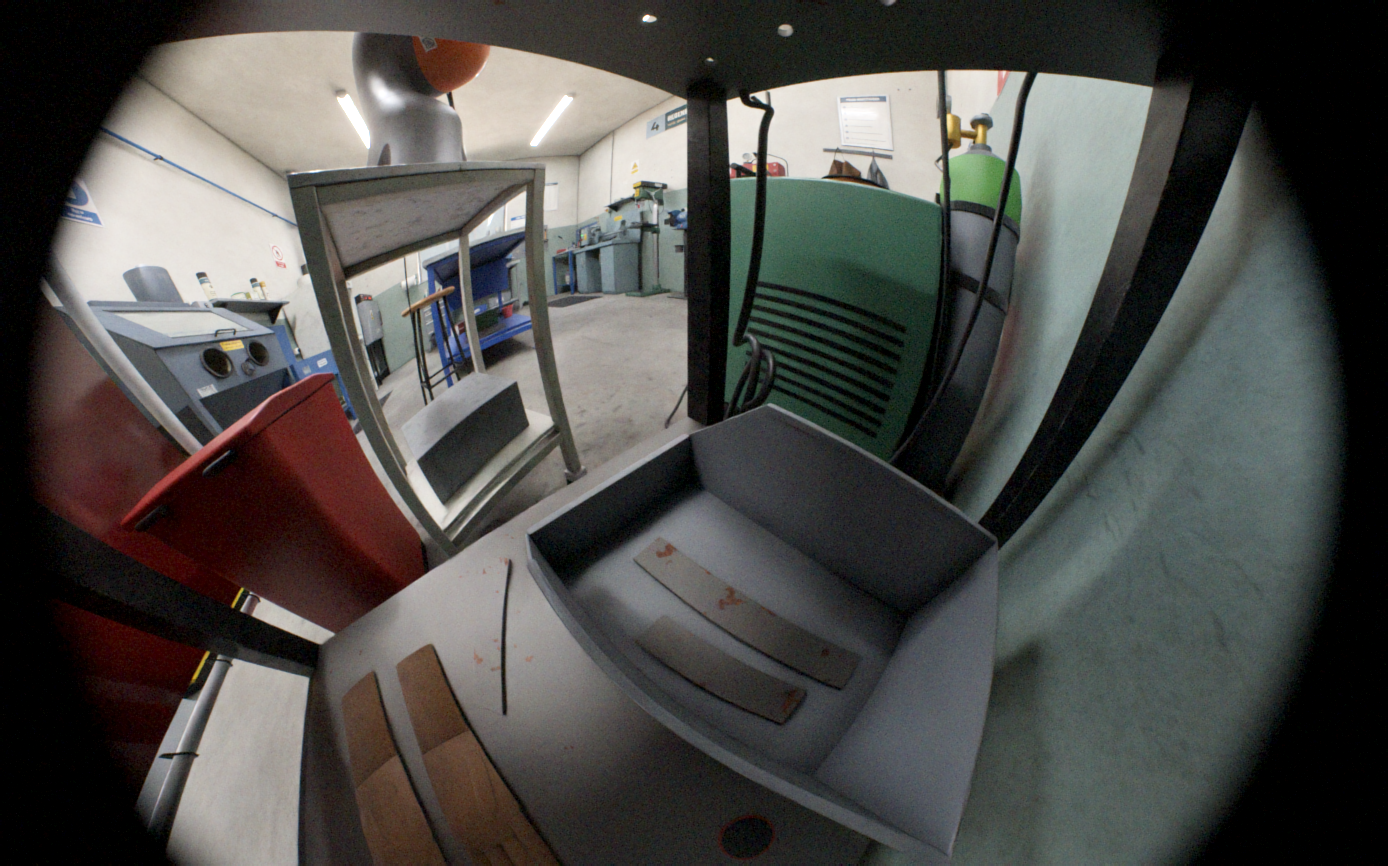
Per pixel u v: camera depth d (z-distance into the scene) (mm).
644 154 2116
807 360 555
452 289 745
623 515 303
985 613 60
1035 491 87
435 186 92
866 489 190
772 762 70
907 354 374
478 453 395
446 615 172
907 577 174
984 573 85
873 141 643
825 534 241
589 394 1059
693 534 303
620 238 2839
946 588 135
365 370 228
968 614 78
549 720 115
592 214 3459
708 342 384
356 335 178
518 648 174
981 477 312
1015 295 169
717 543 293
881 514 185
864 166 893
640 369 1229
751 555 279
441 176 89
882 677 129
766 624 209
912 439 296
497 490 392
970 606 81
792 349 571
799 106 735
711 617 219
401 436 869
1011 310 199
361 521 185
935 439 444
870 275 354
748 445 269
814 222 367
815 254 412
